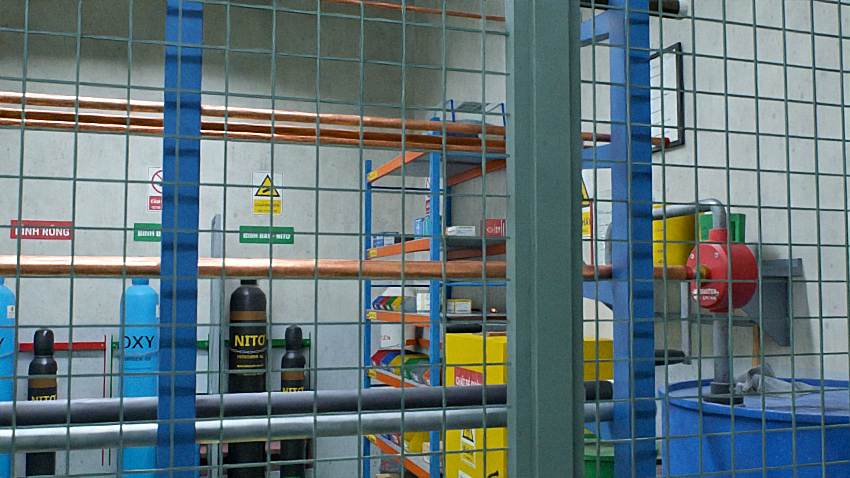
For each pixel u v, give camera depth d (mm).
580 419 961
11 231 4557
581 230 975
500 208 3935
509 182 966
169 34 880
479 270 1021
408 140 1128
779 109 2144
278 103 5073
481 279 945
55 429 865
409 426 981
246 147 4996
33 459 4360
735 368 2291
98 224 4706
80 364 4633
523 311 946
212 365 4714
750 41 2256
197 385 4828
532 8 960
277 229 5025
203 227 4890
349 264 972
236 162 4972
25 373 4541
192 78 885
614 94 1081
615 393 1064
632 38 1063
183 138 851
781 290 2100
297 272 950
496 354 2755
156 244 4800
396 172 4358
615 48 1080
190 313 871
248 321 4686
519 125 957
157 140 4834
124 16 4814
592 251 3037
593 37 1007
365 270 975
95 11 4764
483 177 950
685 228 2306
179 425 861
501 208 3923
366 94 5255
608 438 1092
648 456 1036
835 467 1271
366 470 4348
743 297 1447
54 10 4694
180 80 881
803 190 2057
